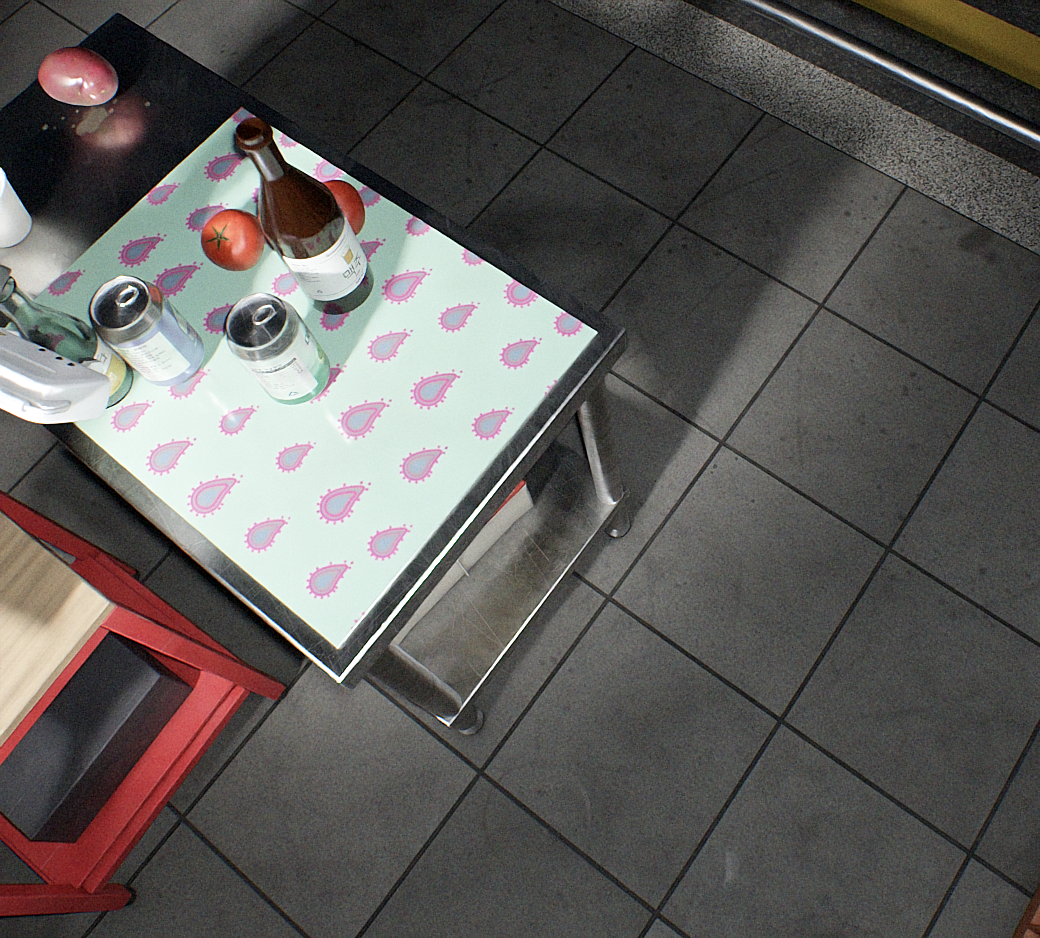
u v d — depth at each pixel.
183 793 1.404
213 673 1.246
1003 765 1.376
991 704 1.415
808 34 1.772
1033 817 1.344
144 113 1.179
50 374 0.828
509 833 1.365
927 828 1.344
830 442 1.610
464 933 1.309
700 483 1.588
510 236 1.818
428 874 1.345
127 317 0.906
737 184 1.849
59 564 1.016
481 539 1.334
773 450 1.608
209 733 1.316
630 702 1.440
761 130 1.904
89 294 1.060
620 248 1.796
